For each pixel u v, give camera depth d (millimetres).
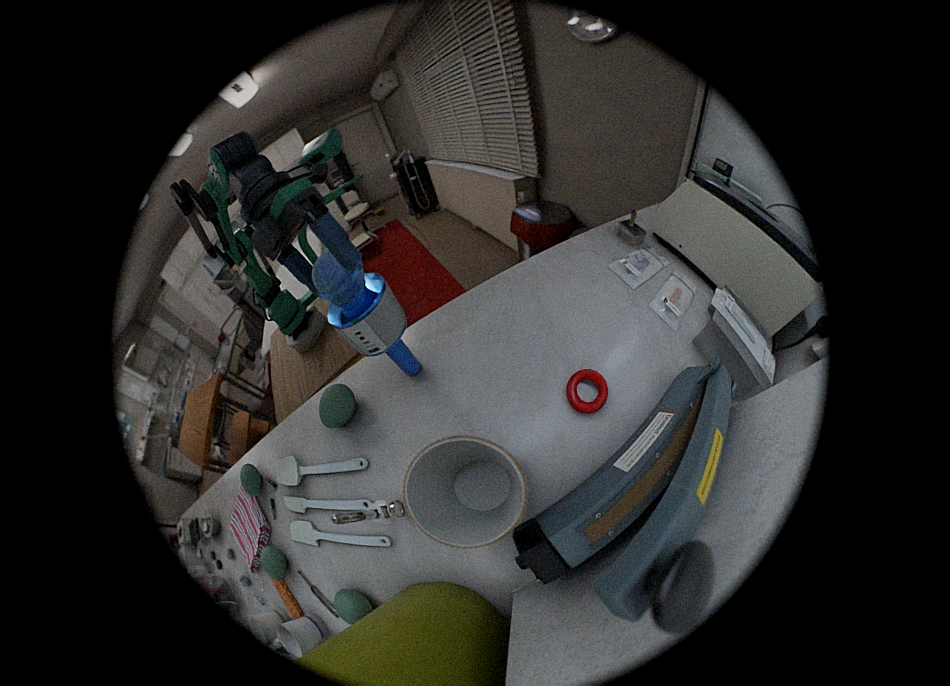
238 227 1883
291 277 1326
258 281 326
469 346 350
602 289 354
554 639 52
